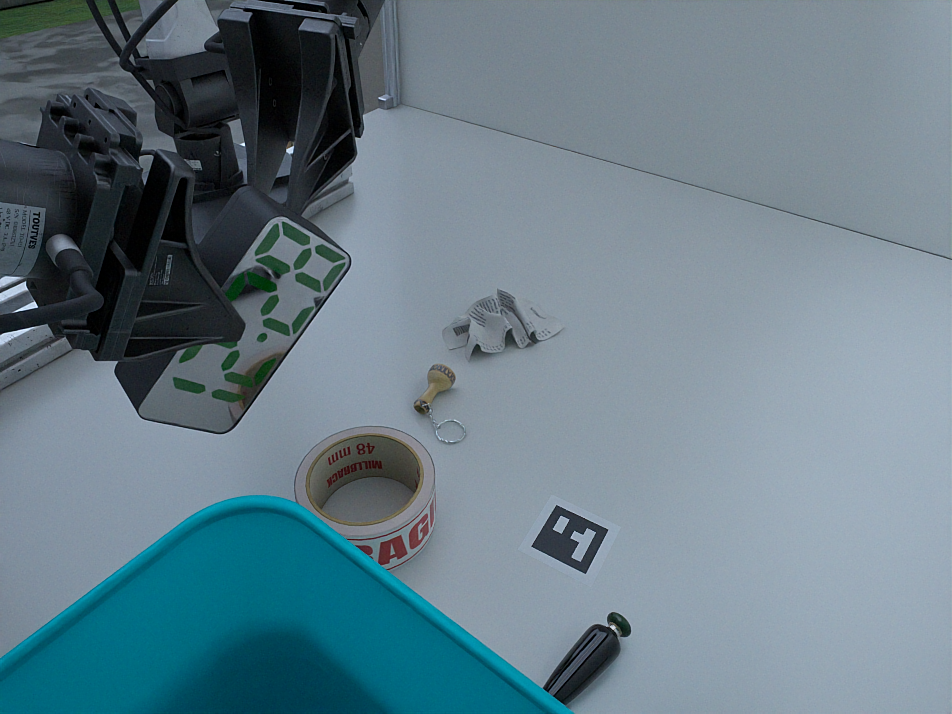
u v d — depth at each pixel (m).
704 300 0.700
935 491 0.511
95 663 0.119
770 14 0.749
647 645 0.412
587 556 0.459
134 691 0.122
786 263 0.762
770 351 0.638
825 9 0.717
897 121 0.736
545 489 0.503
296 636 0.138
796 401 0.585
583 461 0.525
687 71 0.834
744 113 0.823
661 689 0.391
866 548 0.470
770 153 0.831
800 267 0.756
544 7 0.892
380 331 0.645
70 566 0.442
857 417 0.571
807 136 0.797
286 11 0.388
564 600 0.434
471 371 0.604
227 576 0.136
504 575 0.446
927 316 0.689
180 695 0.129
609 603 0.433
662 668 0.401
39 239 0.266
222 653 0.134
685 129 0.875
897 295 0.718
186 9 0.628
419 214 0.827
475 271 0.731
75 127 0.286
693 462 0.528
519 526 0.477
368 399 0.573
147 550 0.127
